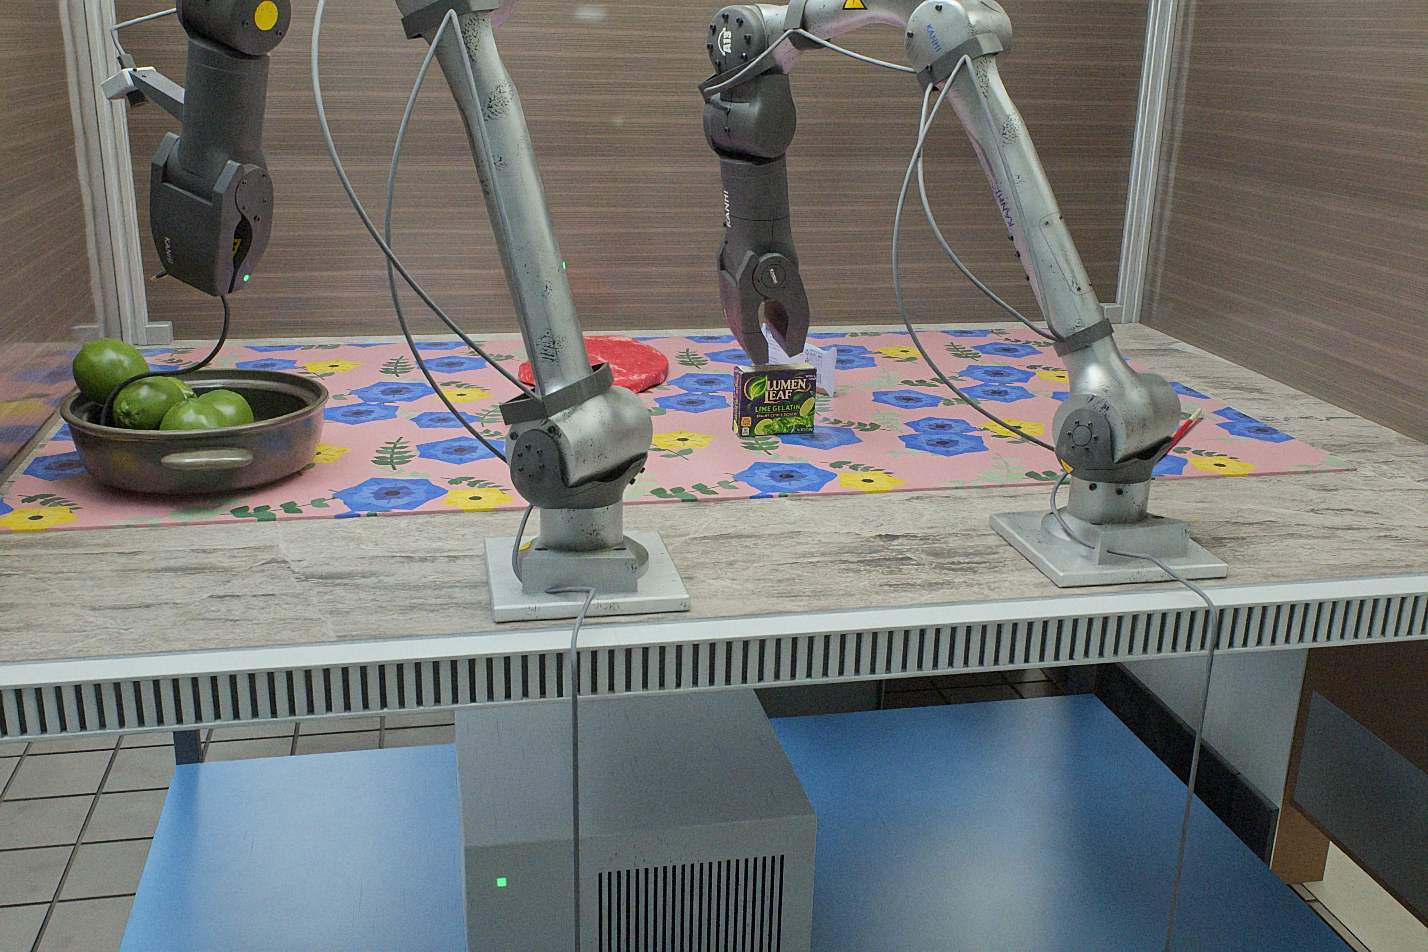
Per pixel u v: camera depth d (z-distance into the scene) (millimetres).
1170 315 2051
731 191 1364
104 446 1234
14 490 1283
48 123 1527
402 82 1849
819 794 1999
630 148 1935
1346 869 2249
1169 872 1832
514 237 1032
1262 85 1804
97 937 2020
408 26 1013
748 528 1236
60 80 1587
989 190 2057
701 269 2008
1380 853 1923
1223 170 1900
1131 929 1714
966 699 2792
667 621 1045
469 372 1744
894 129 2000
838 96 1969
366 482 1325
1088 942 1688
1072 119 2048
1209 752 2326
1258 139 1818
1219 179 1911
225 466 1223
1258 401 1701
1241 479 1402
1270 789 2176
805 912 1556
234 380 1436
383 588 1090
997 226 2077
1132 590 1119
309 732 2608
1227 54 1879
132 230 1813
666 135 1939
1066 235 1155
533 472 1024
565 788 1559
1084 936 1699
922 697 2796
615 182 1945
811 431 1516
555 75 1885
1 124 1353
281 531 1205
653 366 1723
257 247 1237
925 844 1883
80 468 1348
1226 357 1913
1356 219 1635
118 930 2036
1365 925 2109
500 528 1223
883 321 2088
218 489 1257
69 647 978
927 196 2041
